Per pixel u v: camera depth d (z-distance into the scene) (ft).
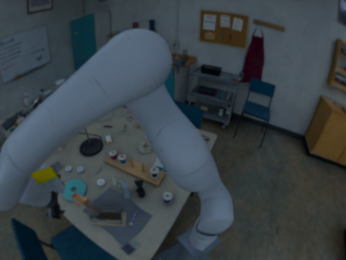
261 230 3.917
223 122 7.933
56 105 0.529
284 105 7.241
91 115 0.593
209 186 1.067
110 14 8.915
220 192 1.337
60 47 9.306
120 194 2.546
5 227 3.063
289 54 5.812
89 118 0.597
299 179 5.339
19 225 1.583
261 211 4.483
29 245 1.438
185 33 7.823
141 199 2.503
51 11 7.189
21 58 6.794
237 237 3.866
